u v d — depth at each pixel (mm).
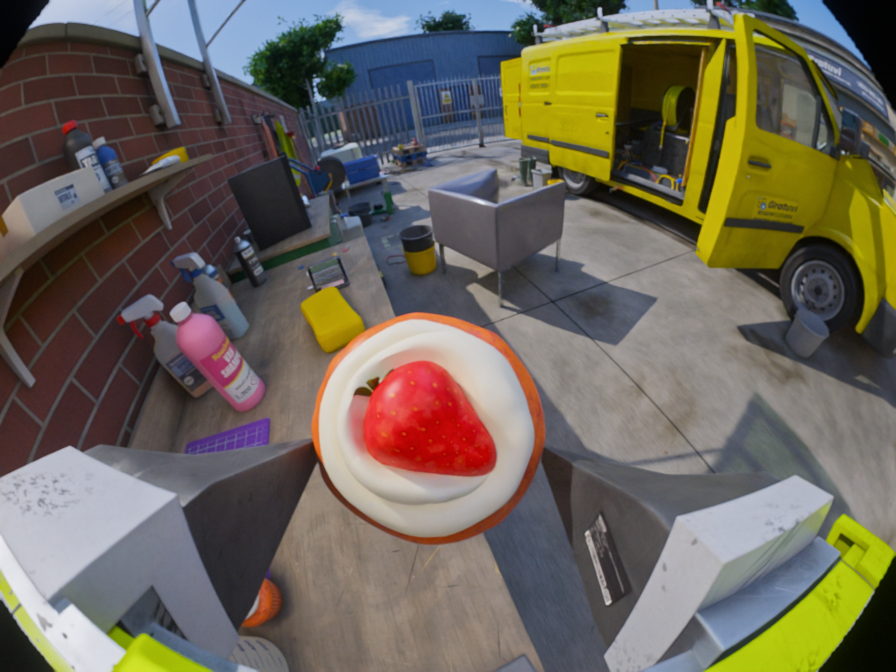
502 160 5495
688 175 2010
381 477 62
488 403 69
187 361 551
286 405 548
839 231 839
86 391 335
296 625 264
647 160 2492
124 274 500
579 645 649
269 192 1035
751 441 979
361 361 80
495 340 92
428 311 2104
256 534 52
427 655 235
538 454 85
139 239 569
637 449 1137
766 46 754
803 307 1289
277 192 1055
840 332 1169
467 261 2543
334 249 1074
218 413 554
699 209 1974
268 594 262
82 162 298
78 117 305
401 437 58
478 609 270
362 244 1059
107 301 434
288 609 280
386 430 59
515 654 223
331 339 613
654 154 2377
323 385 89
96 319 395
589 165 2916
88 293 381
